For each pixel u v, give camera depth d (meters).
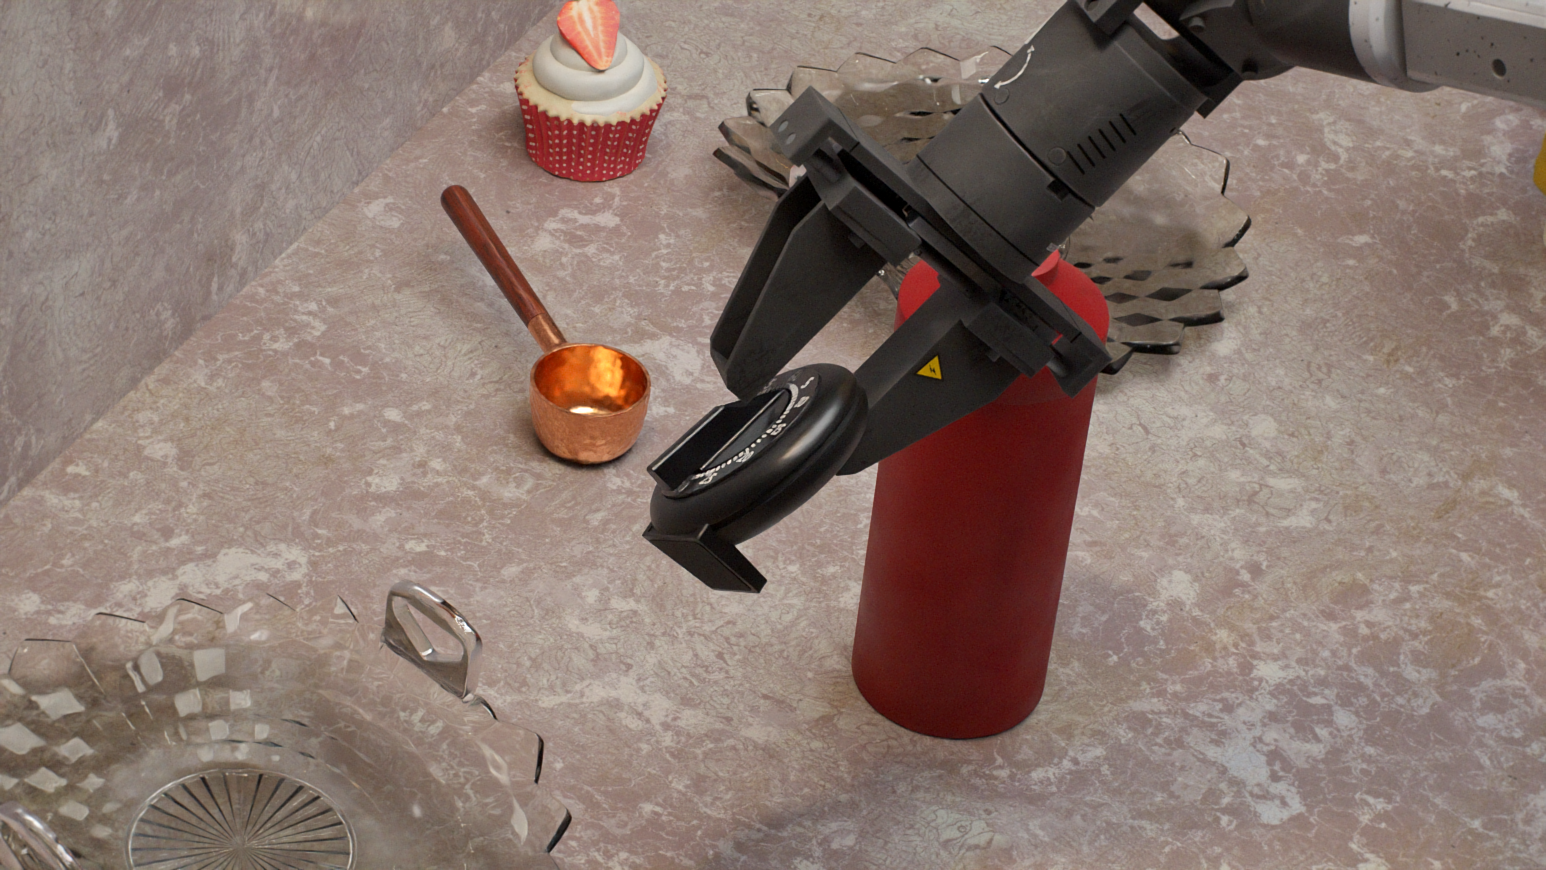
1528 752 1.808
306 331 1.951
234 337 1.943
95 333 1.859
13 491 1.843
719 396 1.942
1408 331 2.028
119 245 1.851
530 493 1.878
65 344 1.839
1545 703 1.833
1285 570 1.885
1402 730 1.812
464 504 1.868
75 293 1.831
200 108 1.873
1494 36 1.420
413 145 2.069
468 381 1.934
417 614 1.811
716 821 1.732
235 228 1.942
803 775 1.757
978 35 2.188
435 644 1.798
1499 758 1.804
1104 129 1.525
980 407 1.587
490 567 1.838
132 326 1.887
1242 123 2.149
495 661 1.793
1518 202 2.118
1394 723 1.815
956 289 1.579
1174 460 1.937
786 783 1.753
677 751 1.761
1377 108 2.170
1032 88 1.529
